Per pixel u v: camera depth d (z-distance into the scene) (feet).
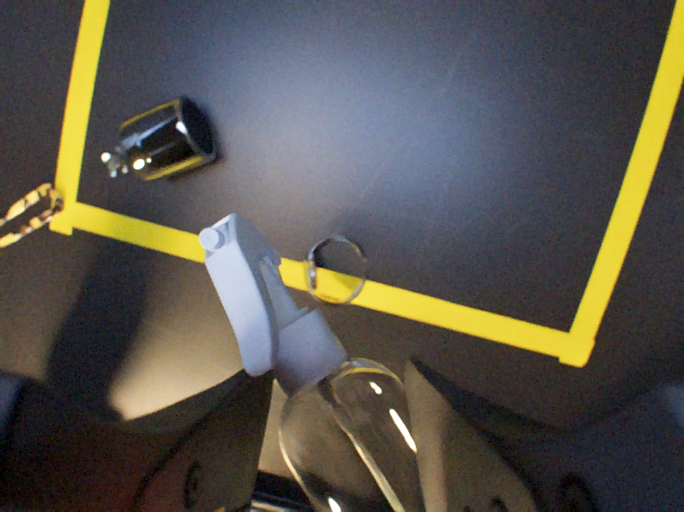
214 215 1.317
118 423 0.231
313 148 1.255
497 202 1.248
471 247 1.280
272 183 1.284
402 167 1.247
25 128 1.303
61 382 1.486
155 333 1.414
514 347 1.334
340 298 1.341
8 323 1.454
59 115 1.287
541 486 0.175
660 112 1.157
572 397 1.355
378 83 1.204
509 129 1.203
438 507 0.334
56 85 1.268
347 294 1.337
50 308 1.427
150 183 1.311
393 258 1.304
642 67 1.138
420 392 0.395
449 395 0.317
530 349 1.332
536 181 1.227
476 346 1.342
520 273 1.285
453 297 1.315
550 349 1.326
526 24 1.141
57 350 1.459
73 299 1.413
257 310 0.400
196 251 1.344
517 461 0.199
